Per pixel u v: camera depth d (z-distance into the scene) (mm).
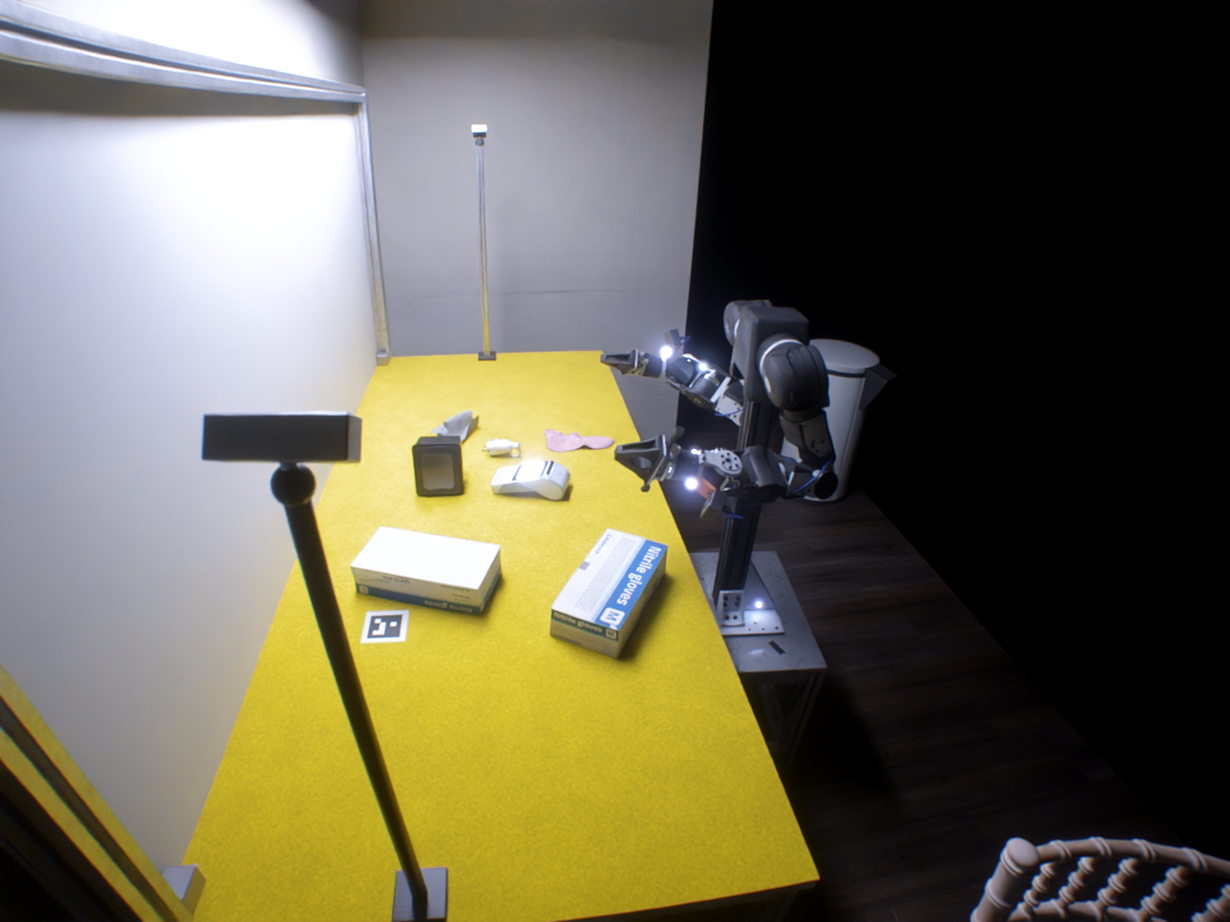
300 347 1239
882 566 2479
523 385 1909
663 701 915
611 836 727
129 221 627
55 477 510
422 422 1677
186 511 748
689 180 2516
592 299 2714
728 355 4535
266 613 993
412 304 2593
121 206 612
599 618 976
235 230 909
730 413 1420
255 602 951
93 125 567
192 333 776
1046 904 697
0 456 451
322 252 1396
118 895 504
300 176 1221
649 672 964
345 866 673
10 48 432
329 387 1453
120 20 677
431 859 689
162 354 699
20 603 464
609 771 809
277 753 797
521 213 2480
